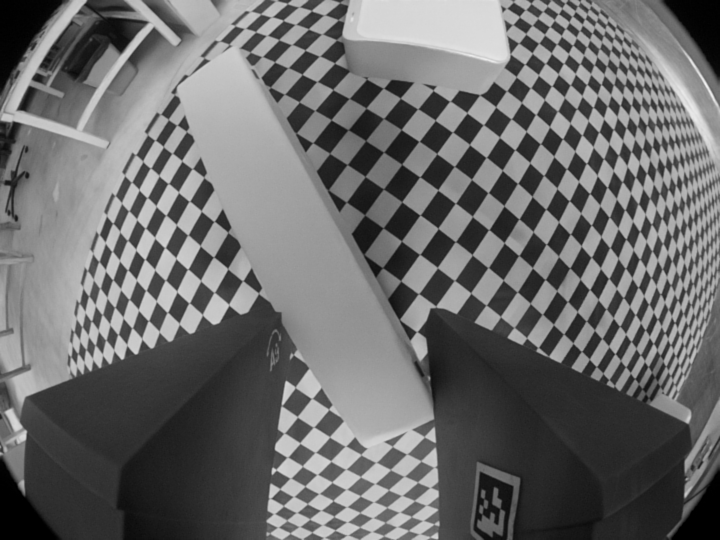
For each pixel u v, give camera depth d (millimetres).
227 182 86
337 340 88
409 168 151
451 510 56
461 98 146
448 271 154
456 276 154
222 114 84
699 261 143
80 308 166
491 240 152
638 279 149
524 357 57
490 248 152
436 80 135
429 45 106
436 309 103
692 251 143
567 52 138
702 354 150
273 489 169
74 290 1105
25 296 1149
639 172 143
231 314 160
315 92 149
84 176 1056
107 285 163
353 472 165
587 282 151
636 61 131
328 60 147
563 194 148
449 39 105
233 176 86
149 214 158
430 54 112
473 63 112
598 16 129
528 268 152
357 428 90
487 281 153
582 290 151
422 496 165
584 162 145
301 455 165
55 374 1173
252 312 84
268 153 85
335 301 87
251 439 58
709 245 140
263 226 86
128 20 947
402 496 166
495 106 146
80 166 1053
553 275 152
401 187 152
